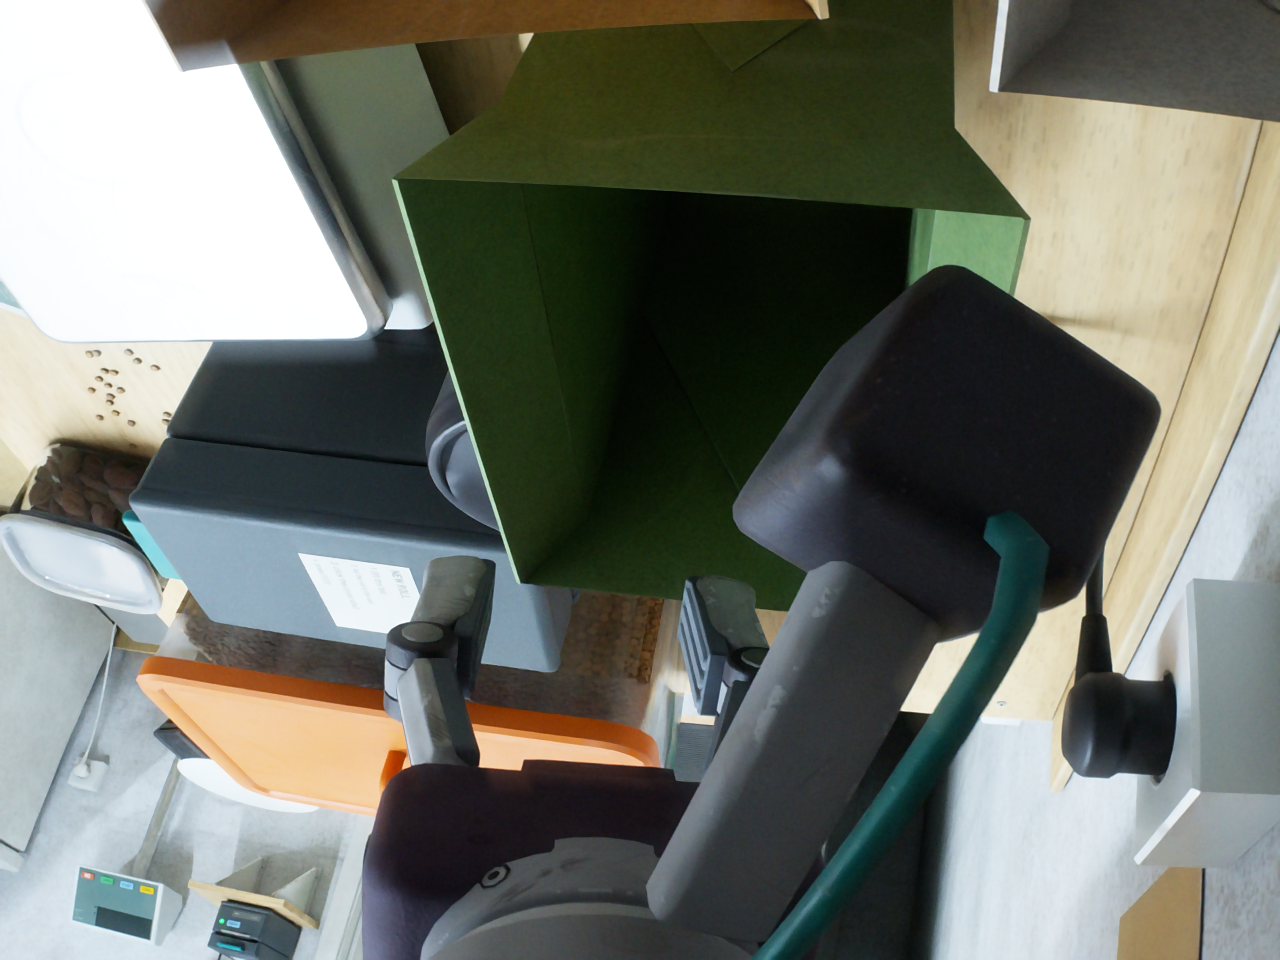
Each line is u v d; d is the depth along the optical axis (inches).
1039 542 3.28
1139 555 24.18
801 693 4.13
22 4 13.66
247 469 21.12
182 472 21.14
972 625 3.98
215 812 117.77
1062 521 3.59
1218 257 18.39
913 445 3.55
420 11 6.95
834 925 103.56
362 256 17.59
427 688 7.66
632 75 8.20
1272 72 6.33
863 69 8.10
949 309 3.74
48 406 28.49
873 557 3.90
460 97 18.47
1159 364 20.81
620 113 7.93
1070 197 18.03
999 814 47.86
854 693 4.14
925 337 3.68
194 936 109.39
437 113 17.49
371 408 21.86
